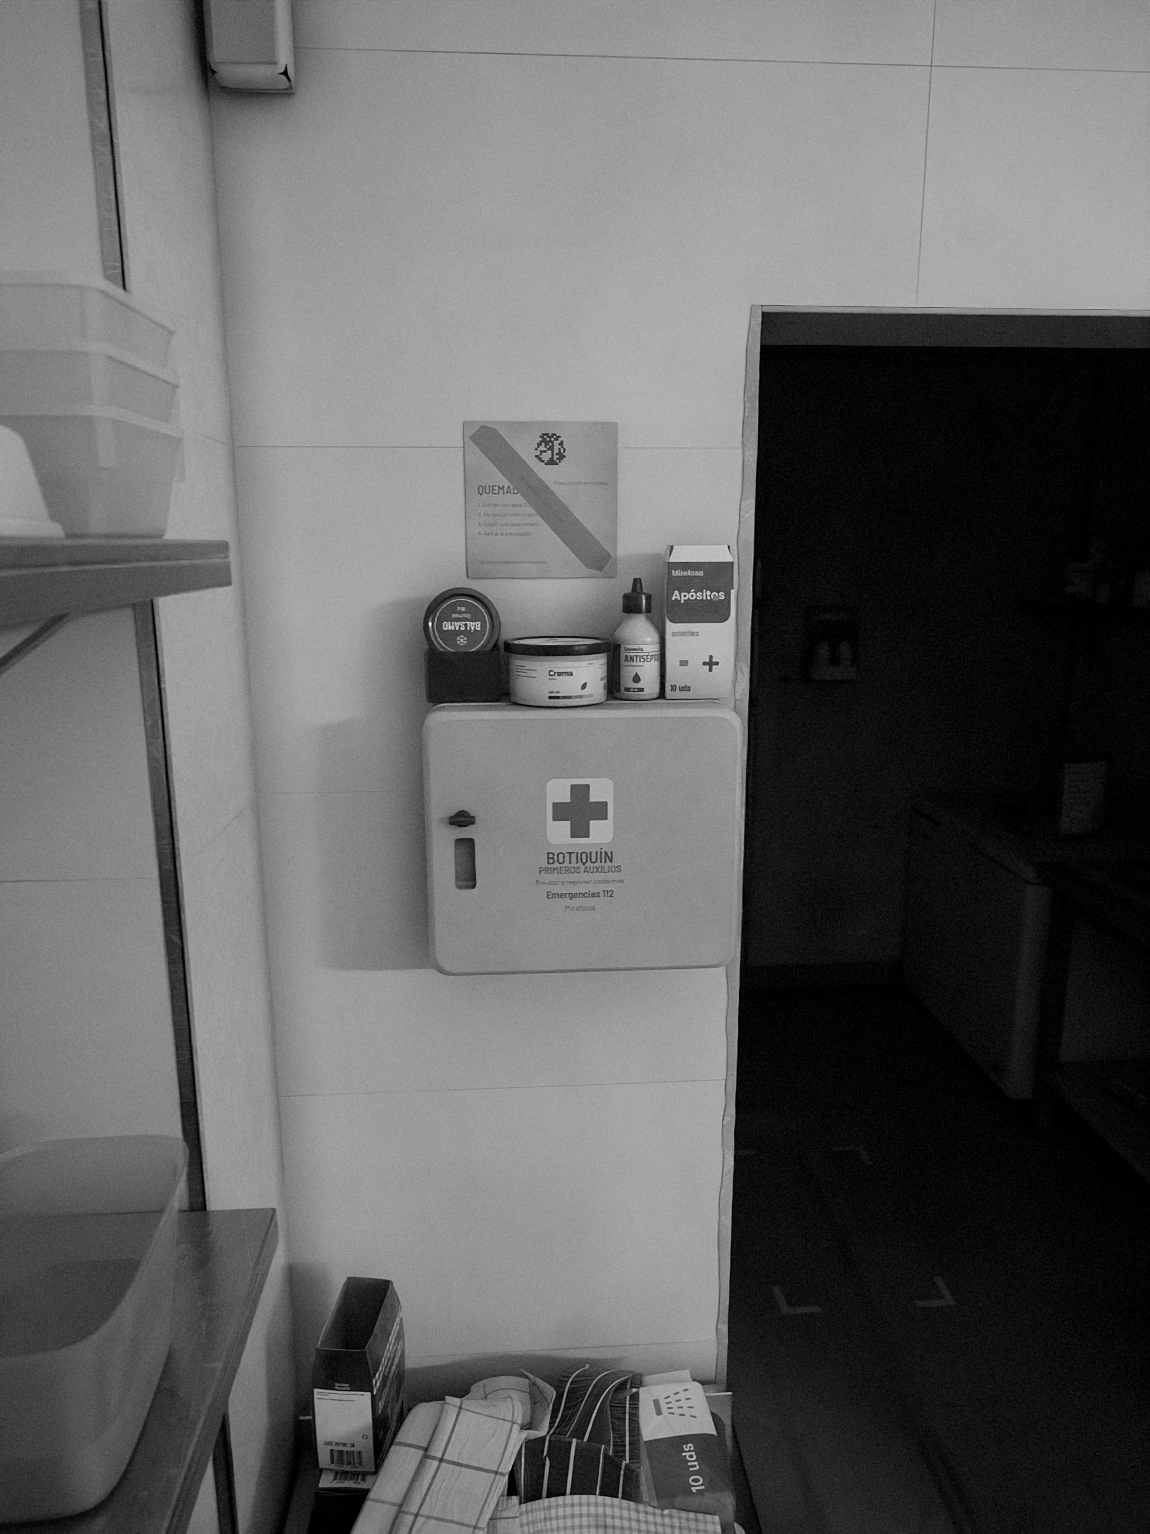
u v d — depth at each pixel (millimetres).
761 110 878
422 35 849
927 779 4279
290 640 944
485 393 911
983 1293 2622
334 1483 931
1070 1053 3429
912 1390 2323
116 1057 753
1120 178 910
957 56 880
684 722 873
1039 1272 2697
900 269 913
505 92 862
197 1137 769
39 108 623
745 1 860
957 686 4204
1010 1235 2841
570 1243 1095
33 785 707
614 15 856
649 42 862
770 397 3917
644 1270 1108
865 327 978
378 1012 1026
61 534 473
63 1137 763
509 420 917
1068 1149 3242
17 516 424
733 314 911
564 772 875
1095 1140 3290
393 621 947
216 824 833
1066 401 3995
